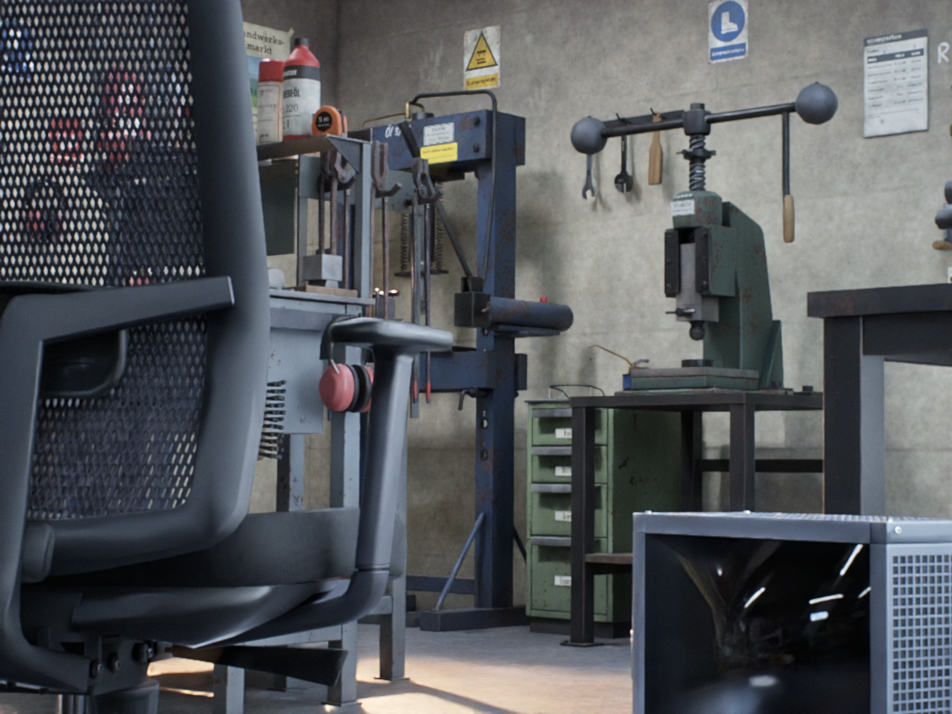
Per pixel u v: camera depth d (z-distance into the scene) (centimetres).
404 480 464.6
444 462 689.7
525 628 617.5
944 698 245.2
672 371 545.5
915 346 336.5
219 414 158.0
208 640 159.9
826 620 249.1
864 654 243.4
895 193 573.4
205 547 154.5
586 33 655.8
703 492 614.2
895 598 241.5
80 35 158.0
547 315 625.4
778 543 257.1
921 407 564.2
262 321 160.7
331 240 435.5
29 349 155.7
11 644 151.1
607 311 643.8
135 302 157.6
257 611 160.6
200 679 458.2
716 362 567.2
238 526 158.8
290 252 438.4
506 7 680.7
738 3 614.4
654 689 277.0
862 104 582.5
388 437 172.9
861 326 343.5
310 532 170.1
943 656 245.4
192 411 159.0
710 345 568.9
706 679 267.9
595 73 652.3
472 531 619.0
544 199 664.6
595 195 649.6
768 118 604.8
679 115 626.8
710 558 268.2
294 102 421.3
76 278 160.7
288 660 180.9
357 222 417.5
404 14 714.4
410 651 534.6
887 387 572.0
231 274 159.5
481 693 434.2
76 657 162.0
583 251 651.9
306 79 421.8
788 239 537.0
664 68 632.9
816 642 250.5
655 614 277.5
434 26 703.8
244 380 159.3
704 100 621.6
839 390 345.6
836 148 587.8
